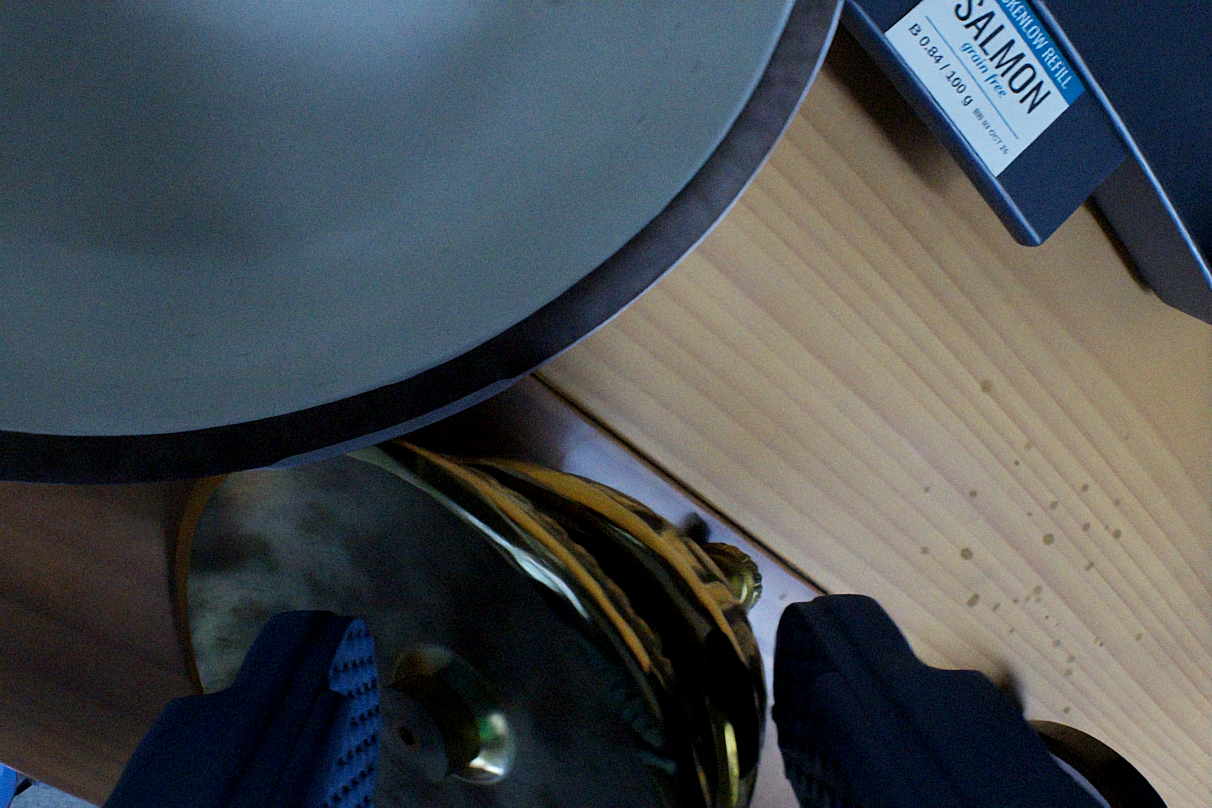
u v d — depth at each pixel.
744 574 0.172
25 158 0.111
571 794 0.114
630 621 0.095
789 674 0.113
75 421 0.072
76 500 0.140
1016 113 0.146
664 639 0.149
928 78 0.138
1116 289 0.200
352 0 0.120
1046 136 0.150
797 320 0.174
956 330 0.188
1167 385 0.216
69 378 0.085
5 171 0.110
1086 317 0.200
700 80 0.092
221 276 0.119
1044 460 0.208
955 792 0.072
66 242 0.113
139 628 0.150
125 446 0.071
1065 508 0.216
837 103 0.163
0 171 0.109
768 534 0.187
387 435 0.079
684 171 0.084
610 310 0.084
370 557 0.129
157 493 0.144
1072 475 0.213
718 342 0.170
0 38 0.106
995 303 0.189
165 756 0.075
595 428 0.167
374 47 0.123
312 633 0.101
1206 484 0.234
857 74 0.163
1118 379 0.209
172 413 0.076
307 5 0.118
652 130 0.097
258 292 0.118
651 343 0.166
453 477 0.096
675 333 0.167
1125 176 0.165
